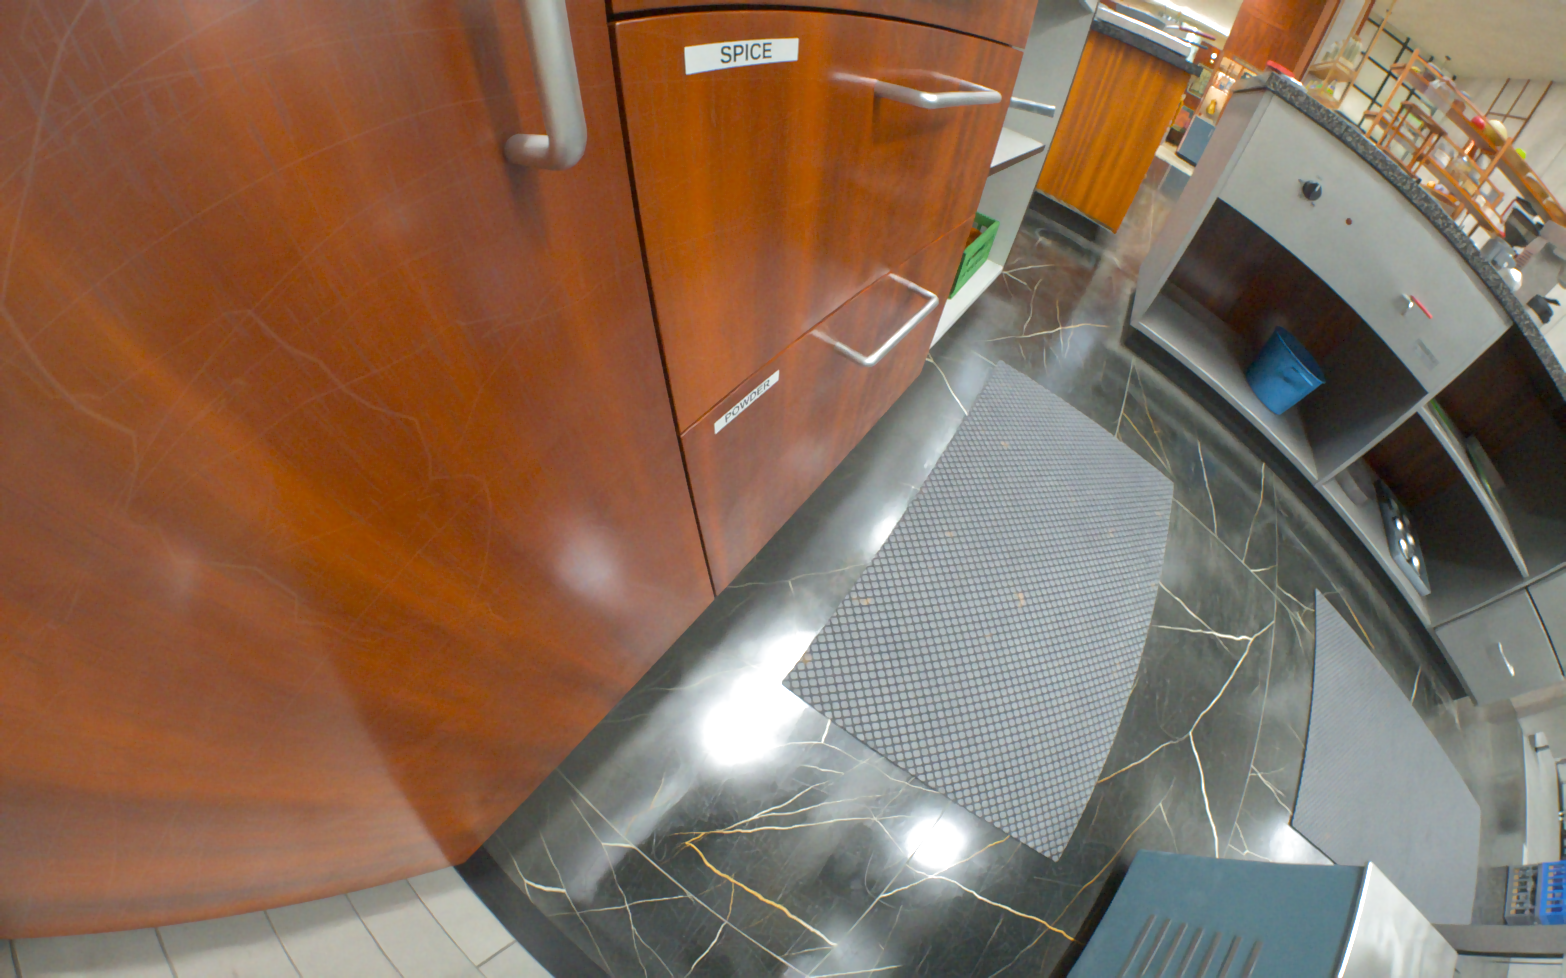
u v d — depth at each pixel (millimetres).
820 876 510
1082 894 462
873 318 459
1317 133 311
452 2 56
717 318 259
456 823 338
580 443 231
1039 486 819
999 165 558
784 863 520
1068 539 764
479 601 227
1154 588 713
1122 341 1108
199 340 57
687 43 118
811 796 569
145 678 63
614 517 300
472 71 77
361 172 73
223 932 94
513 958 331
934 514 782
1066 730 596
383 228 90
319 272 80
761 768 588
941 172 359
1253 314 987
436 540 179
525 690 325
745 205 211
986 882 492
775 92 166
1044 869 492
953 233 496
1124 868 472
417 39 58
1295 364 725
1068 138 1195
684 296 225
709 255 218
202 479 73
